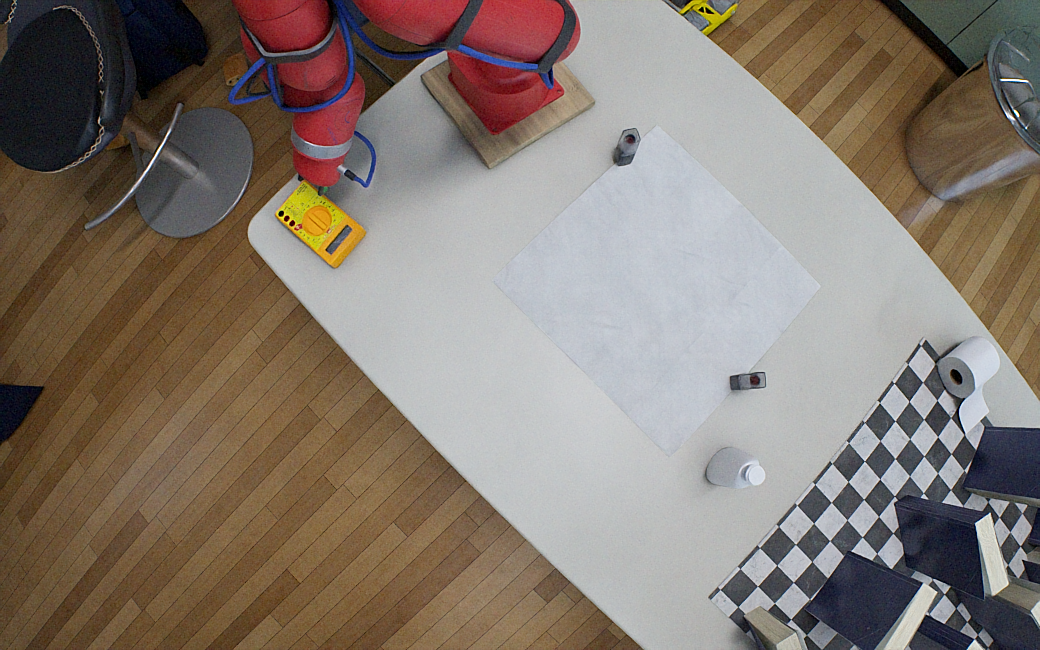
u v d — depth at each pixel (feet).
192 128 5.141
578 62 2.629
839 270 2.510
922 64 5.259
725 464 2.216
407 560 4.720
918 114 4.971
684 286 2.496
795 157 2.573
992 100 3.655
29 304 4.995
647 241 2.520
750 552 2.369
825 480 2.395
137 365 4.916
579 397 2.451
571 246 2.521
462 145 2.581
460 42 1.347
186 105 5.220
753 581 2.348
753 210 2.542
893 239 2.527
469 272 2.513
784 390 2.449
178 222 5.027
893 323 2.480
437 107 2.604
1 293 5.013
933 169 4.797
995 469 2.199
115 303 4.987
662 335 2.476
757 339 2.471
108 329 4.958
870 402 2.439
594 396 2.451
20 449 4.820
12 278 5.031
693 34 2.650
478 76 2.304
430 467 4.810
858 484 2.391
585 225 2.530
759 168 2.566
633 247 2.520
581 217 2.533
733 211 2.539
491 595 4.684
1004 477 2.115
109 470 4.801
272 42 1.421
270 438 4.839
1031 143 3.548
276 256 2.528
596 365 2.462
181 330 4.952
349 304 2.500
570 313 2.488
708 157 2.571
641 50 2.638
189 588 4.678
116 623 4.625
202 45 5.038
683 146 2.578
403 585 4.695
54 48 2.967
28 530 4.722
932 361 2.452
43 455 4.814
